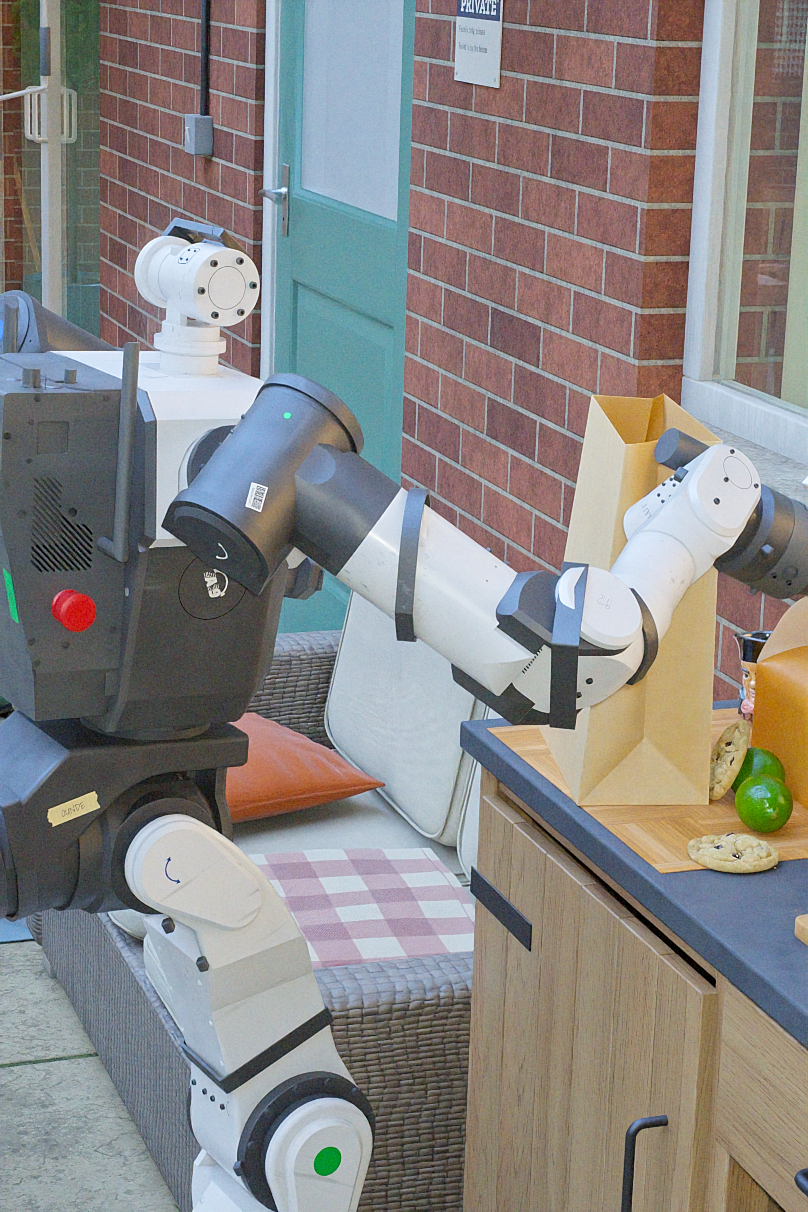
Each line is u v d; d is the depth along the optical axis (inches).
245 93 213.96
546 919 98.47
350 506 77.73
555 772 99.61
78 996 153.02
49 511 81.05
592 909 94.07
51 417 80.29
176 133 236.63
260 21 209.79
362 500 77.84
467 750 105.29
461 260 167.75
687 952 88.26
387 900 127.98
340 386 199.11
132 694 84.07
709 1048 86.23
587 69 146.53
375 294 189.27
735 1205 86.51
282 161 209.81
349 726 158.75
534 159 154.85
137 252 254.11
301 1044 93.44
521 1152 102.54
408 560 77.70
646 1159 90.81
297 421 78.03
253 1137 92.69
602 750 95.34
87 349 92.37
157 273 85.90
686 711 95.61
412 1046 112.30
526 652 78.12
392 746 151.71
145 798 87.84
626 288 143.19
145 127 247.88
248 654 85.68
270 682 164.19
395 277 184.73
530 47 154.41
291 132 206.94
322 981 112.28
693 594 94.65
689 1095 86.94
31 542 81.00
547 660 79.40
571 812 95.34
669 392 143.43
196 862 87.59
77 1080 151.40
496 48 159.11
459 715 143.90
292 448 77.71
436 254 172.21
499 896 102.97
